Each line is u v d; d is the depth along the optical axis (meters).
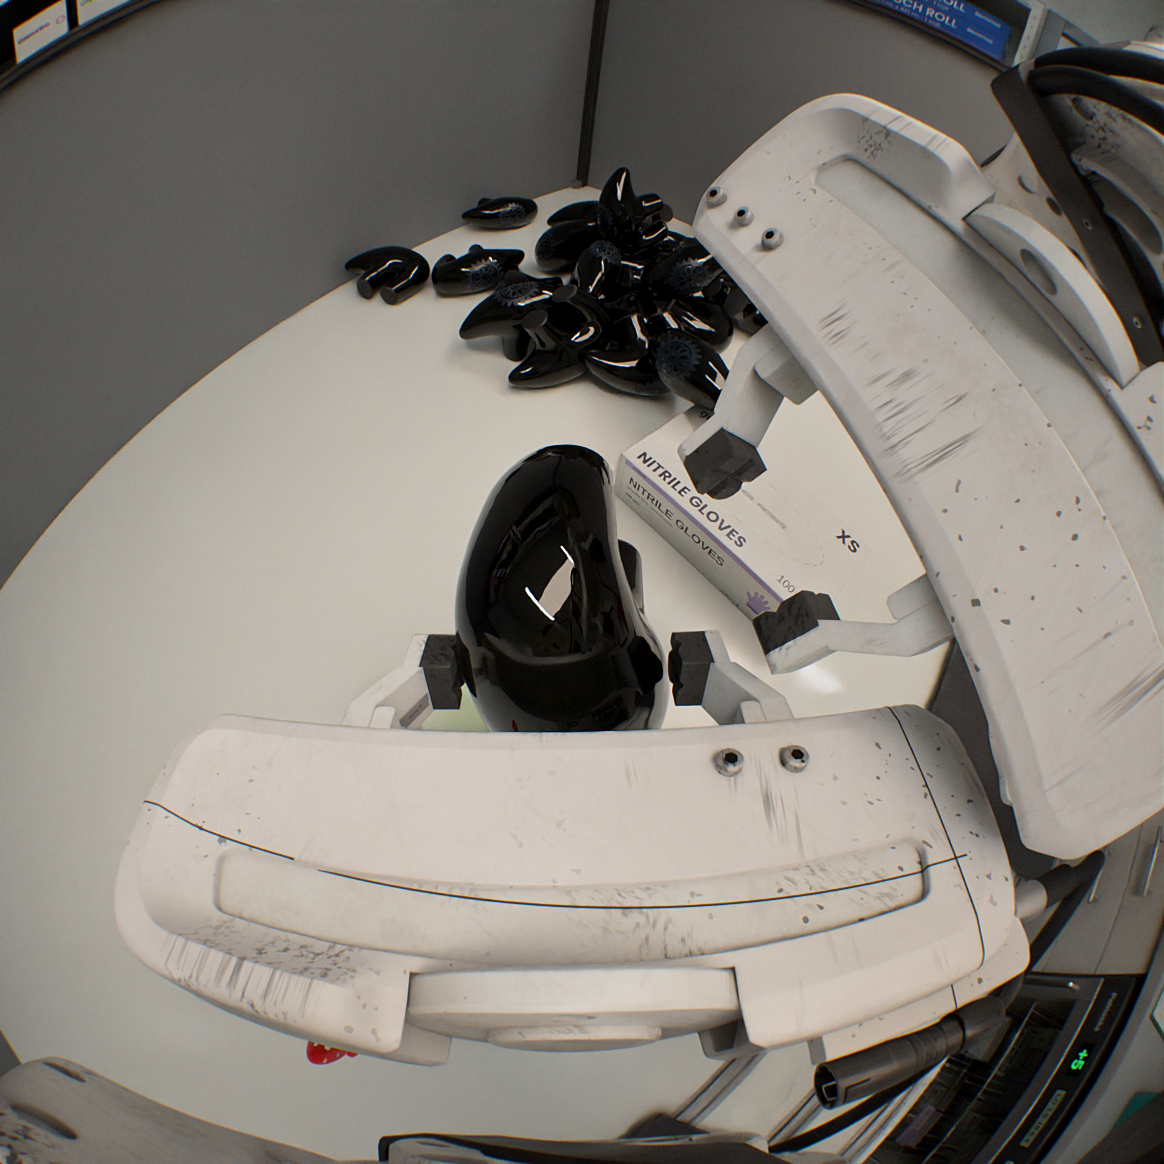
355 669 0.440
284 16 0.262
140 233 0.361
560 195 0.913
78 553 0.454
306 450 0.546
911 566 0.545
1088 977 0.375
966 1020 0.052
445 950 0.070
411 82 0.491
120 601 0.436
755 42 0.486
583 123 0.800
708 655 0.146
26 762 0.323
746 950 0.068
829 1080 0.055
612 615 0.132
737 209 0.118
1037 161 0.054
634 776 0.101
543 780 0.100
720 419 0.135
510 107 0.658
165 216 0.376
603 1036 0.058
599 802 0.096
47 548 0.449
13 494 0.381
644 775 0.101
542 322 0.534
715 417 0.136
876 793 0.092
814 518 0.479
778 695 0.130
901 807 0.088
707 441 0.138
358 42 0.373
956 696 0.445
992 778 0.403
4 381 0.295
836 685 0.471
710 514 0.469
